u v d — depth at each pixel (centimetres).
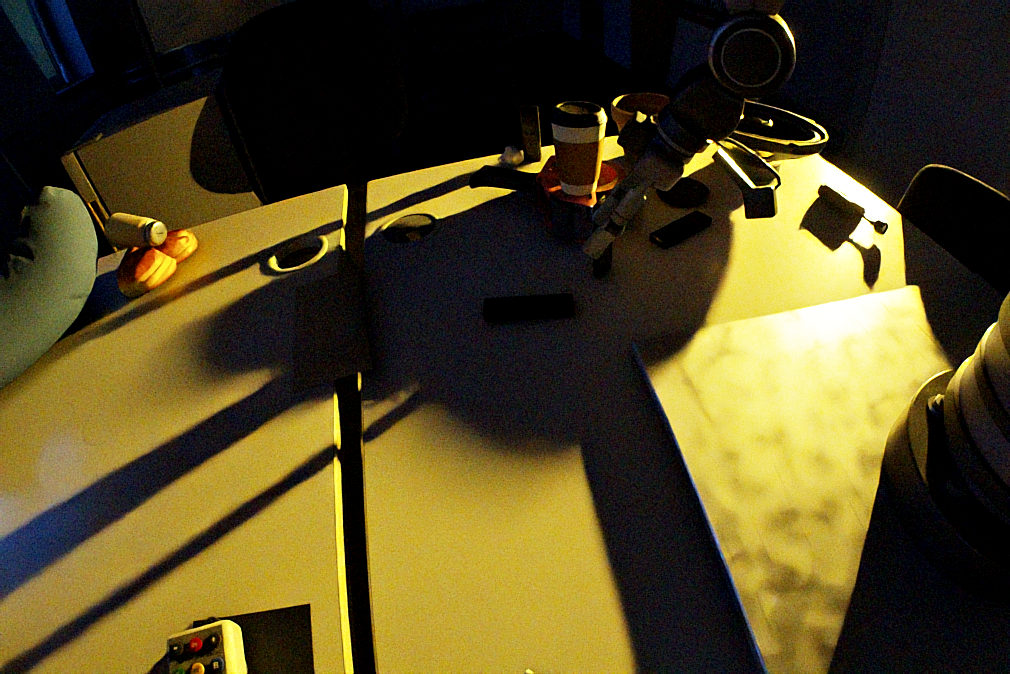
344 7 110.4
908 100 152.7
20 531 37.2
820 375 42.6
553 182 64.0
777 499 34.6
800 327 47.4
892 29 148.0
